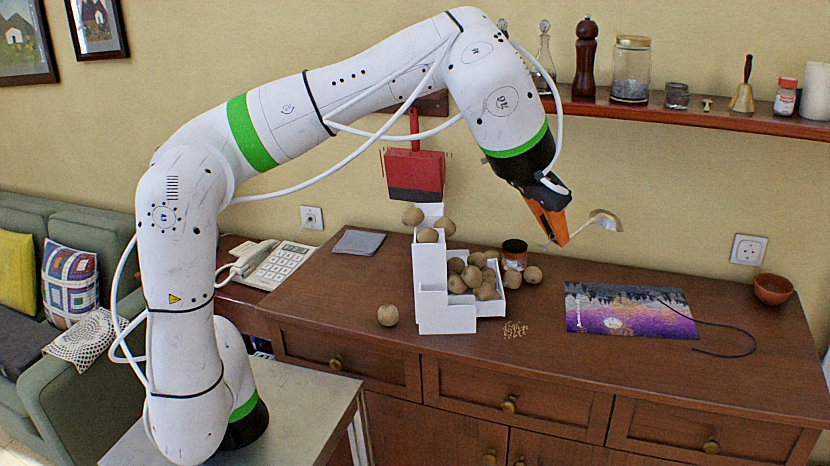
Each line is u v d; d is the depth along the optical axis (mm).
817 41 1013
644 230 1367
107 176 2125
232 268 1628
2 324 1824
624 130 1277
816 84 949
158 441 804
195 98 1752
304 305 1330
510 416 1185
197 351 743
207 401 781
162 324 707
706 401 962
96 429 1649
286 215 1822
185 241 655
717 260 1322
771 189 1192
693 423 1017
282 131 774
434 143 1492
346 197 1690
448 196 1550
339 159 1637
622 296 1289
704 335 1134
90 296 1850
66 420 1535
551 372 1073
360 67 770
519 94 670
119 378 1731
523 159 739
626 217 1372
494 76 644
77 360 1579
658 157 1272
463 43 694
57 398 1500
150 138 1922
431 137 1488
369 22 1405
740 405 941
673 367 1054
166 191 619
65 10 1817
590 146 1328
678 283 1323
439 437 1319
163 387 746
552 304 1280
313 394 1175
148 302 702
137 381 1814
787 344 1077
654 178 1299
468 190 1516
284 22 1500
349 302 1333
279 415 1121
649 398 1005
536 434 1180
